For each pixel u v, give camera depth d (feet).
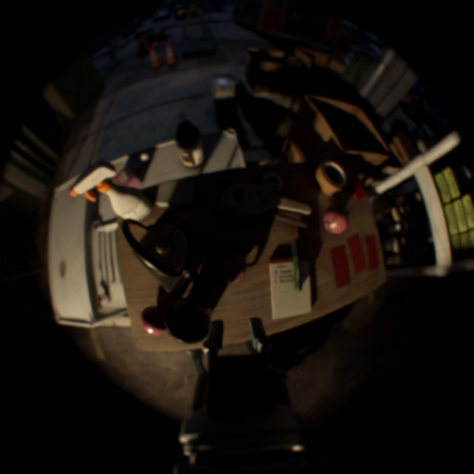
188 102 4.650
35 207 3.530
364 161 1.747
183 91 4.803
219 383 0.188
